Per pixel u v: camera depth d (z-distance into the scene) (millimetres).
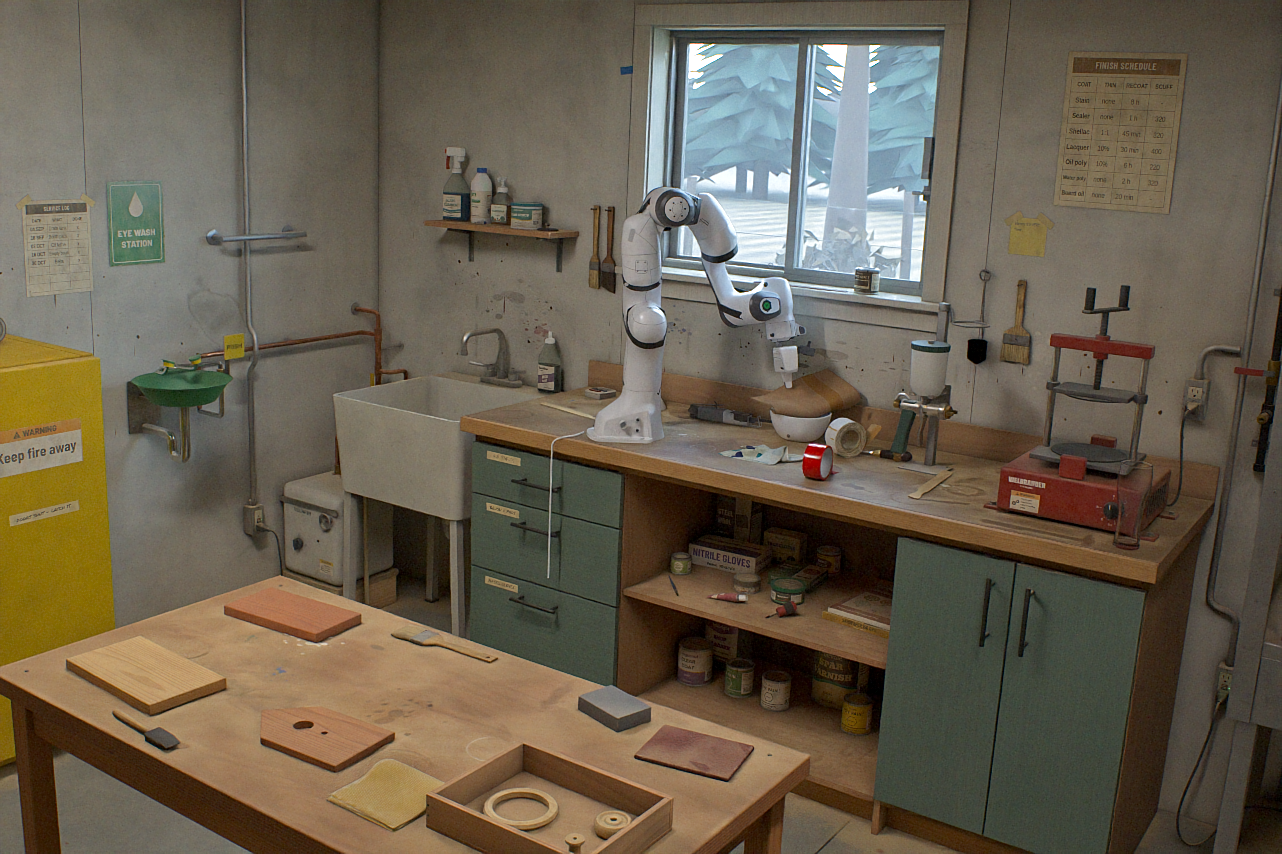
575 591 3727
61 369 3304
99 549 3486
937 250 3580
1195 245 3202
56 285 3764
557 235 4197
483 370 4635
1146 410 3338
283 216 4435
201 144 4107
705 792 1800
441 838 1654
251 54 4210
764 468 3395
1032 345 3484
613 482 3583
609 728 1981
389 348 4800
